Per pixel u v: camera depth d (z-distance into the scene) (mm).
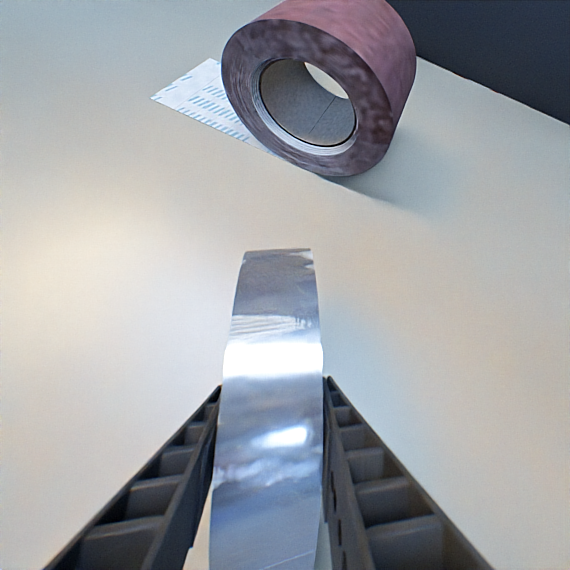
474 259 236
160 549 51
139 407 142
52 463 126
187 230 200
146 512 62
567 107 395
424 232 242
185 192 218
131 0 363
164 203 209
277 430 85
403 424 160
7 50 267
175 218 204
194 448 75
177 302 173
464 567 51
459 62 416
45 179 201
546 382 189
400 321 193
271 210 224
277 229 215
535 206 290
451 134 334
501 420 171
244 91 216
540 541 143
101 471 127
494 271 233
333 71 176
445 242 240
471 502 146
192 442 83
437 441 159
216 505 78
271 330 98
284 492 82
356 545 53
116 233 189
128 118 249
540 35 355
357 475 72
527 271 240
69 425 133
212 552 78
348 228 229
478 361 188
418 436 158
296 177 249
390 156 290
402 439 156
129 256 182
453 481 150
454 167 300
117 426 136
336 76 178
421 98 368
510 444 165
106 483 125
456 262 231
